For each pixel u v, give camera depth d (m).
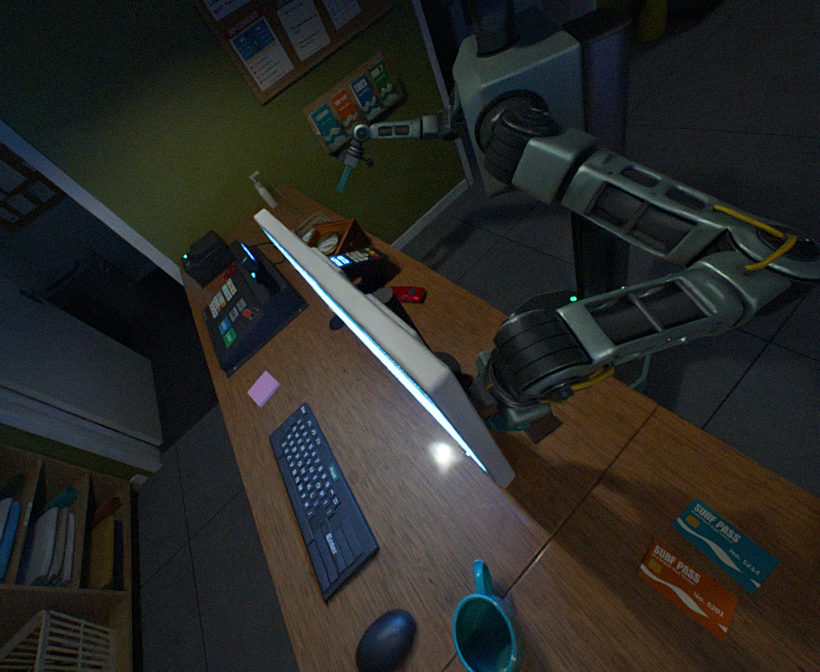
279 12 1.591
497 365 0.382
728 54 2.394
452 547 0.576
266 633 1.396
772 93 2.022
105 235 4.055
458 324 0.850
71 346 2.333
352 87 1.886
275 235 0.601
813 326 1.272
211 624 1.504
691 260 0.446
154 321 3.537
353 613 0.577
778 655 0.389
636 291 0.358
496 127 0.557
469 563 0.554
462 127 1.156
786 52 2.178
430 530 0.605
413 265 1.055
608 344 0.316
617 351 0.314
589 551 0.505
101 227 4.004
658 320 0.336
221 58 1.554
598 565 0.492
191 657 1.456
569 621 0.470
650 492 0.517
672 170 1.980
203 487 1.978
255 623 1.435
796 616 0.399
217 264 1.562
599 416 0.605
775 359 1.259
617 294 0.348
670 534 0.481
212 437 2.191
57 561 1.530
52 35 1.261
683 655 0.415
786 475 1.072
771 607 0.410
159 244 1.718
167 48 1.443
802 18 2.308
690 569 0.453
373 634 0.523
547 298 1.517
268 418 0.918
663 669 0.415
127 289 3.651
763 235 0.383
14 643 1.351
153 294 3.972
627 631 0.444
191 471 2.090
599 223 0.505
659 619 0.439
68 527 1.689
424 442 0.705
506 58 0.614
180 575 1.705
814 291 1.337
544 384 0.307
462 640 0.468
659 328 0.332
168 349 3.080
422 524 0.615
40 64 1.273
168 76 1.481
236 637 1.432
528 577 0.515
